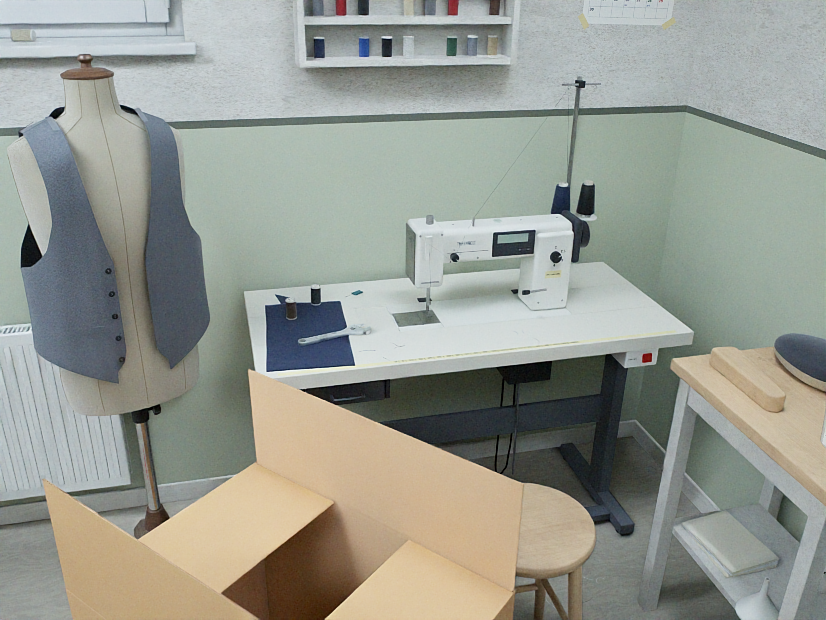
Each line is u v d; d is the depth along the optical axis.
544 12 2.263
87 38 2.108
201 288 1.909
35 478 2.352
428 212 2.433
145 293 1.798
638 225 2.648
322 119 2.230
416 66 2.235
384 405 2.692
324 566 1.835
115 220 1.672
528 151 2.432
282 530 1.635
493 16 2.169
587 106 2.420
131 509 2.584
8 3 2.036
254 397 1.766
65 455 2.346
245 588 1.945
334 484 1.705
